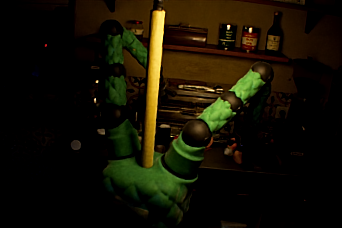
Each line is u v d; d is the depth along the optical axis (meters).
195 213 2.374
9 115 2.679
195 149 1.458
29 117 2.671
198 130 1.439
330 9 2.265
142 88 2.539
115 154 1.574
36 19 6.407
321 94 2.459
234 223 2.308
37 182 2.852
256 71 1.511
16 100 2.401
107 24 1.586
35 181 2.850
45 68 5.812
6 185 2.890
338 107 2.203
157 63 1.387
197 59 2.448
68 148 2.081
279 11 2.302
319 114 2.507
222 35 2.240
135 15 2.381
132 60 2.481
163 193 1.423
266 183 2.030
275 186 2.033
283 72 2.432
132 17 2.386
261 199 2.066
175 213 1.460
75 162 2.071
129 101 2.576
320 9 2.072
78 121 2.652
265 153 2.229
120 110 1.560
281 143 2.331
